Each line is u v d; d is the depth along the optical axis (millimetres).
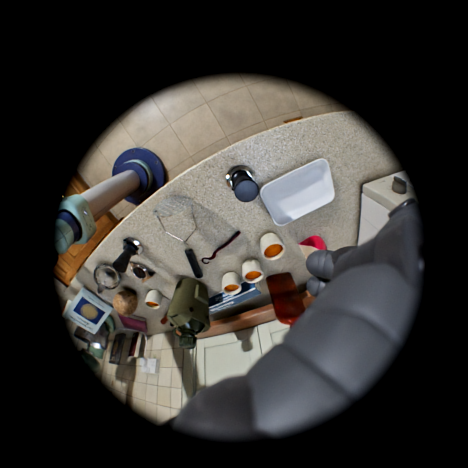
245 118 780
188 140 847
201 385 526
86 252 731
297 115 761
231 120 784
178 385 547
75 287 463
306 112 738
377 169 268
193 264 408
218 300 530
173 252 401
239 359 563
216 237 384
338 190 316
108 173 861
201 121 765
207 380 542
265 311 555
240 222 361
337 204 344
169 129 763
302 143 241
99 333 529
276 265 482
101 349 604
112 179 616
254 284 485
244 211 342
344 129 210
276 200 322
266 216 357
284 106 716
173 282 489
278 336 565
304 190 308
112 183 601
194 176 274
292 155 259
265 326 612
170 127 755
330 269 58
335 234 416
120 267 297
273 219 339
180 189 288
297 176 285
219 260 441
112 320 643
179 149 881
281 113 756
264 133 227
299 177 287
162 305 588
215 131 829
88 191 460
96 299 496
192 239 380
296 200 325
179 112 691
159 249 388
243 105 711
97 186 515
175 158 921
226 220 353
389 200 219
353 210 359
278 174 287
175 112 685
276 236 364
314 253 68
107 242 344
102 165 798
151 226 337
